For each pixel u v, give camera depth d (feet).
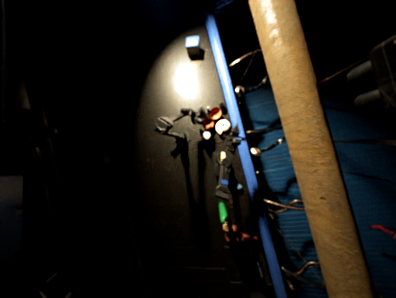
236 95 3.209
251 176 2.636
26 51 1.634
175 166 3.290
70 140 2.863
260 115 5.118
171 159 3.314
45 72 2.711
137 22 3.412
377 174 4.201
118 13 3.576
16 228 1.314
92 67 3.851
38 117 1.592
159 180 3.449
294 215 4.940
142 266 3.746
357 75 0.419
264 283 2.798
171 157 3.311
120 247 3.425
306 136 0.552
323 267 0.627
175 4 3.081
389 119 4.055
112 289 2.951
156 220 3.539
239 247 2.917
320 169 0.535
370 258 4.349
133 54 3.497
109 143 3.780
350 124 4.334
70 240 1.591
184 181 3.236
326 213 0.547
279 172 5.034
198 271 3.244
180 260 3.380
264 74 5.008
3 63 1.187
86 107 3.476
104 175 3.479
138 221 3.723
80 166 2.935
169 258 3.476
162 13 3.191
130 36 3.498
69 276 1.521
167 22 3.164
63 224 1.567
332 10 4.346
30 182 1.041
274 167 5.062
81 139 3.117
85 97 3.524
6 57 1.204
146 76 3.412
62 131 2.749
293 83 0.553
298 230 4.926
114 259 3.179
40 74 2.613
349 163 4.410
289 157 4.902
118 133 3.782
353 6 4.170
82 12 3.938
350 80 0.442
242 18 5.137
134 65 3.505
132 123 3.618
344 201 0.507
